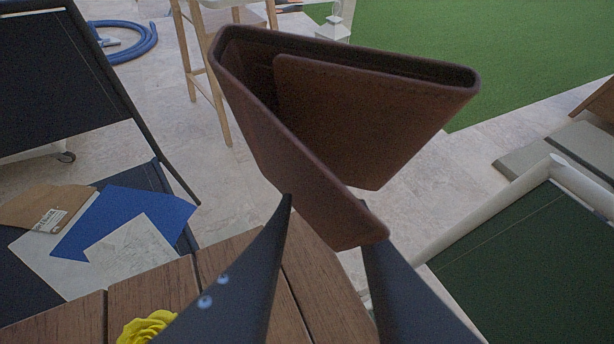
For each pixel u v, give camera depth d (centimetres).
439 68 7.6
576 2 388.2
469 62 234.3
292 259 30.2
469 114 180.3
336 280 29.0
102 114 64.3
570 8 364.7
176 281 27.8
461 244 40.9
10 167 124.1
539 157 146.9
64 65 55.2
